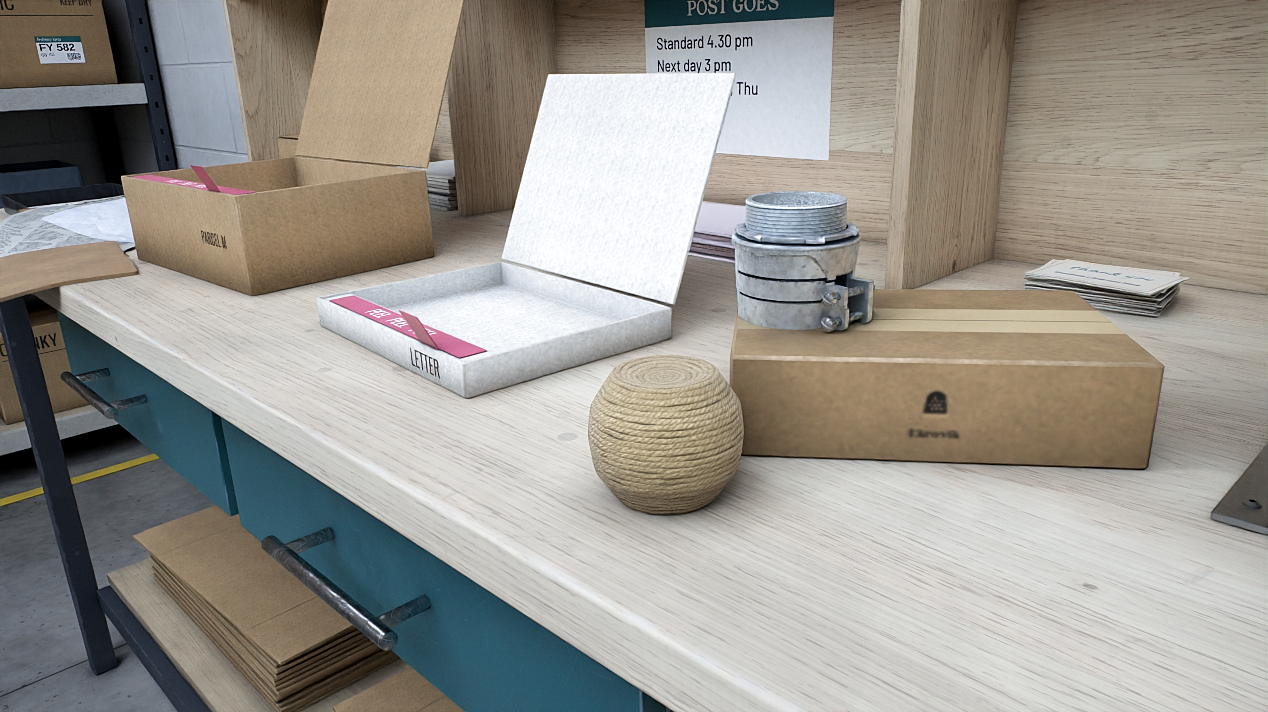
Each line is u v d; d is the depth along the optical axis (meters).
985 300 0.577
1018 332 0.511
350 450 0.532
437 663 0.582
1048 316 0.539
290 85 1.822
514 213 0.887
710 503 0.456
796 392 0.489
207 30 2.299
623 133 0.785
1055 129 0.876
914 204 0.811
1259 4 0.739
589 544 0.421
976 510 0.440
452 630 0.555
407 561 0.577
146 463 2.695
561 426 0.556
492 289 0.879
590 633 0.390
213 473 0.833
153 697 1.690
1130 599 0.367
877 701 0.314
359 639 1.403
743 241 0.530
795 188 1.110
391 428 0.562
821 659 0.337
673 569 0.398
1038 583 0.379
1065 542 0.410
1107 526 0.422
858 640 0.347
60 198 1.536
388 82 1.083
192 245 0.963
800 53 1.057
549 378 0.640
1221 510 0.424
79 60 2.540
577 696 0.468
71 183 2.593
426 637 0.585
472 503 0.464
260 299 0.883
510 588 0.430
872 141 1.019
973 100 0.849
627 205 0.767
